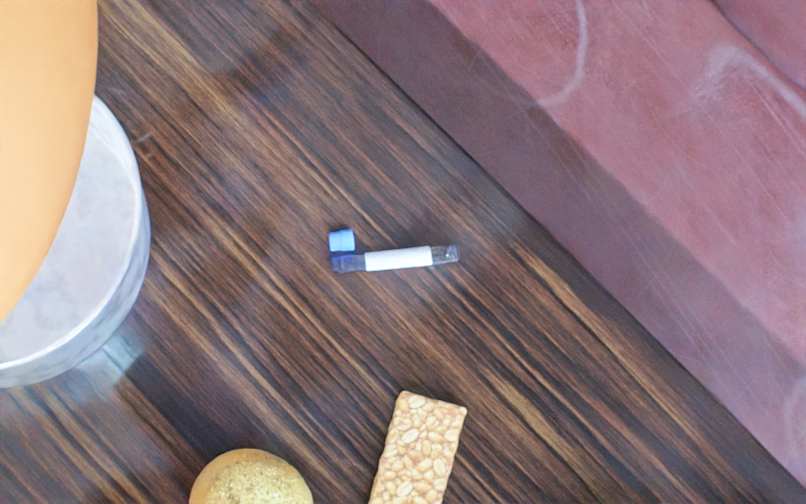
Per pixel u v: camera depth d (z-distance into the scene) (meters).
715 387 1.224
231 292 0.912
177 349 0.901
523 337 0.915
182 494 0.878
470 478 0.890
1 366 0.814
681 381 0.913
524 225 0.934
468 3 1.306
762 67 1.300
